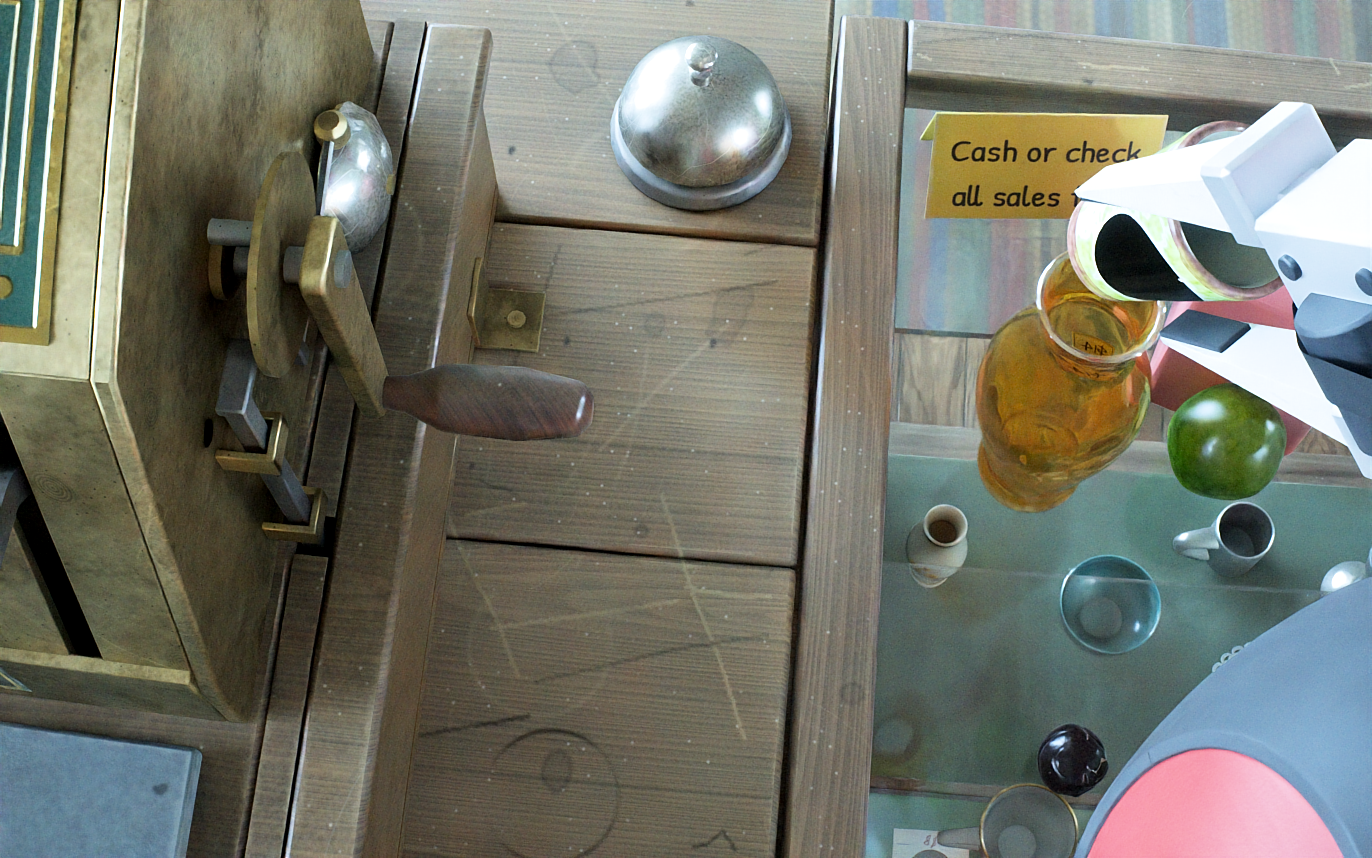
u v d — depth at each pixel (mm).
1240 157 392
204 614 591
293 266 576
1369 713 196
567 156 912
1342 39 2053
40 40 491
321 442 703
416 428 706
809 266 888
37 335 492
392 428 706
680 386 860
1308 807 192
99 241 493
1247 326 478
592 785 777
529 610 811
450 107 769
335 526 690
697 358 866
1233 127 484
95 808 629
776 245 893
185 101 533
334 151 686
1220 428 775
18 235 491
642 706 793
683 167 876
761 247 892
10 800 629
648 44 942
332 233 572
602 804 774
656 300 879
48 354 492
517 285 881
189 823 634
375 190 700
